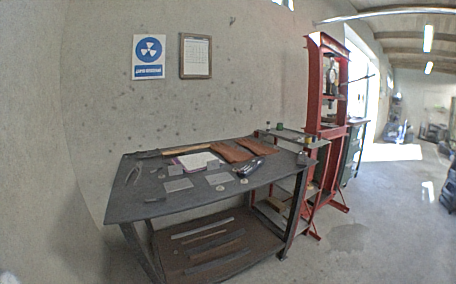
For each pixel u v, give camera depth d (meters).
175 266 0.729
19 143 0.248
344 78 1.294
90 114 0.711
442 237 0.494
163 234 0.971
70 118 0.644
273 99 1.361
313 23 1.443
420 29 1.521
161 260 0.754
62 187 0.524
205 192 0.519
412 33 1.789
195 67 0.961
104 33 0.638
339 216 1.326
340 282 0.661
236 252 0.839
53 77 0.486
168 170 0.612
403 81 4.507
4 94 0.156
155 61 0.834
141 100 0.858
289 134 1.148
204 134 1.115
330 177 1.565
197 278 0.668
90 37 0.598
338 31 1.752
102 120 0.758
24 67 0.242
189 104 1.016
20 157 0.246
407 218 0.981
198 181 0.589
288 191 1.023
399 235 0.837
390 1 1.327
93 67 0.661
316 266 0.846
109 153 0.813
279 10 1.192
